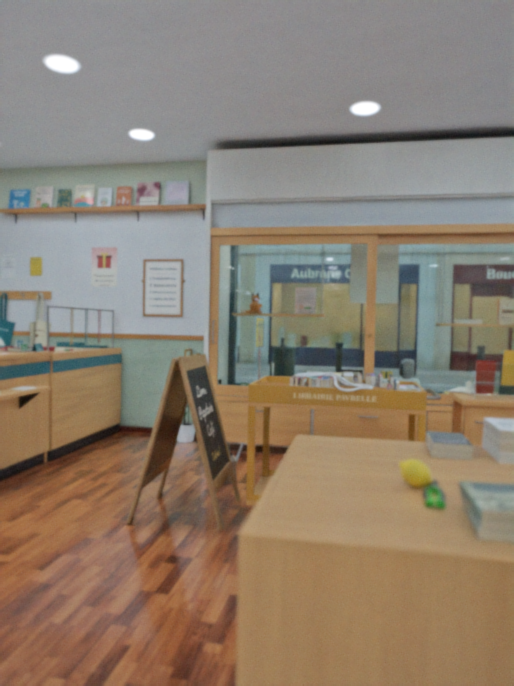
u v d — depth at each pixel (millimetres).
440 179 4473
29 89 3881
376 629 900
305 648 925
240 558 942
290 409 4780
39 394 4256
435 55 3279
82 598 2251
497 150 4381
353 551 904
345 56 3314
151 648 1915
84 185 5726
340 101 3977
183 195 5475
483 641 868
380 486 1239
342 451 1579
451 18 2886
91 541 2837
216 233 4862
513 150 4358
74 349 5123
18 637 1964
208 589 2349
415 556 885
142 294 5647
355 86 3724
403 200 4638
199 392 3244
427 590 882
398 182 4538
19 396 3998
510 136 4622
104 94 3940
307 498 1141
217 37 3125
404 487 1235
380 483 1263
